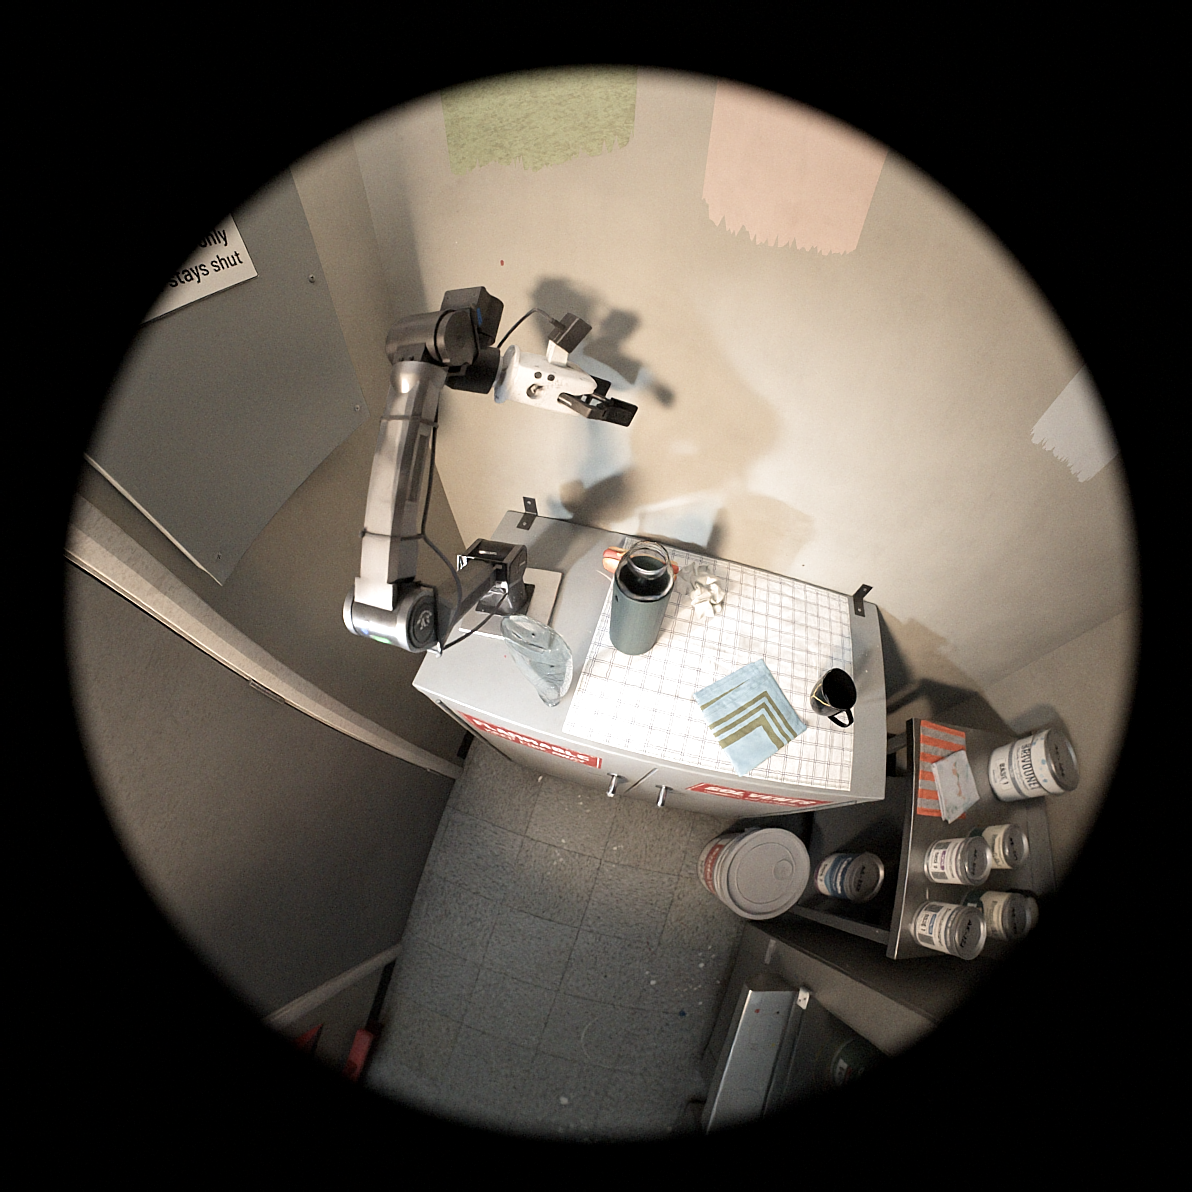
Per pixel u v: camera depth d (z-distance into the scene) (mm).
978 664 767
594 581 751
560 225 324
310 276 234
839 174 184
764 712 605
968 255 186
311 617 528
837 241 247
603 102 179
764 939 823
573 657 662
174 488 193
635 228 313
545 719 600
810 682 640
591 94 172
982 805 553
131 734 204
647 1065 685
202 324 158
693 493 680
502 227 331
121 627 194
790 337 383
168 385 154
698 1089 614
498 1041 723
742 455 578
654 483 688
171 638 260
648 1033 768
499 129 210
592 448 657
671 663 659
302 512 457
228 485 256
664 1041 744
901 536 575
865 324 320
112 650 185
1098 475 264
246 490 282
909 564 618
